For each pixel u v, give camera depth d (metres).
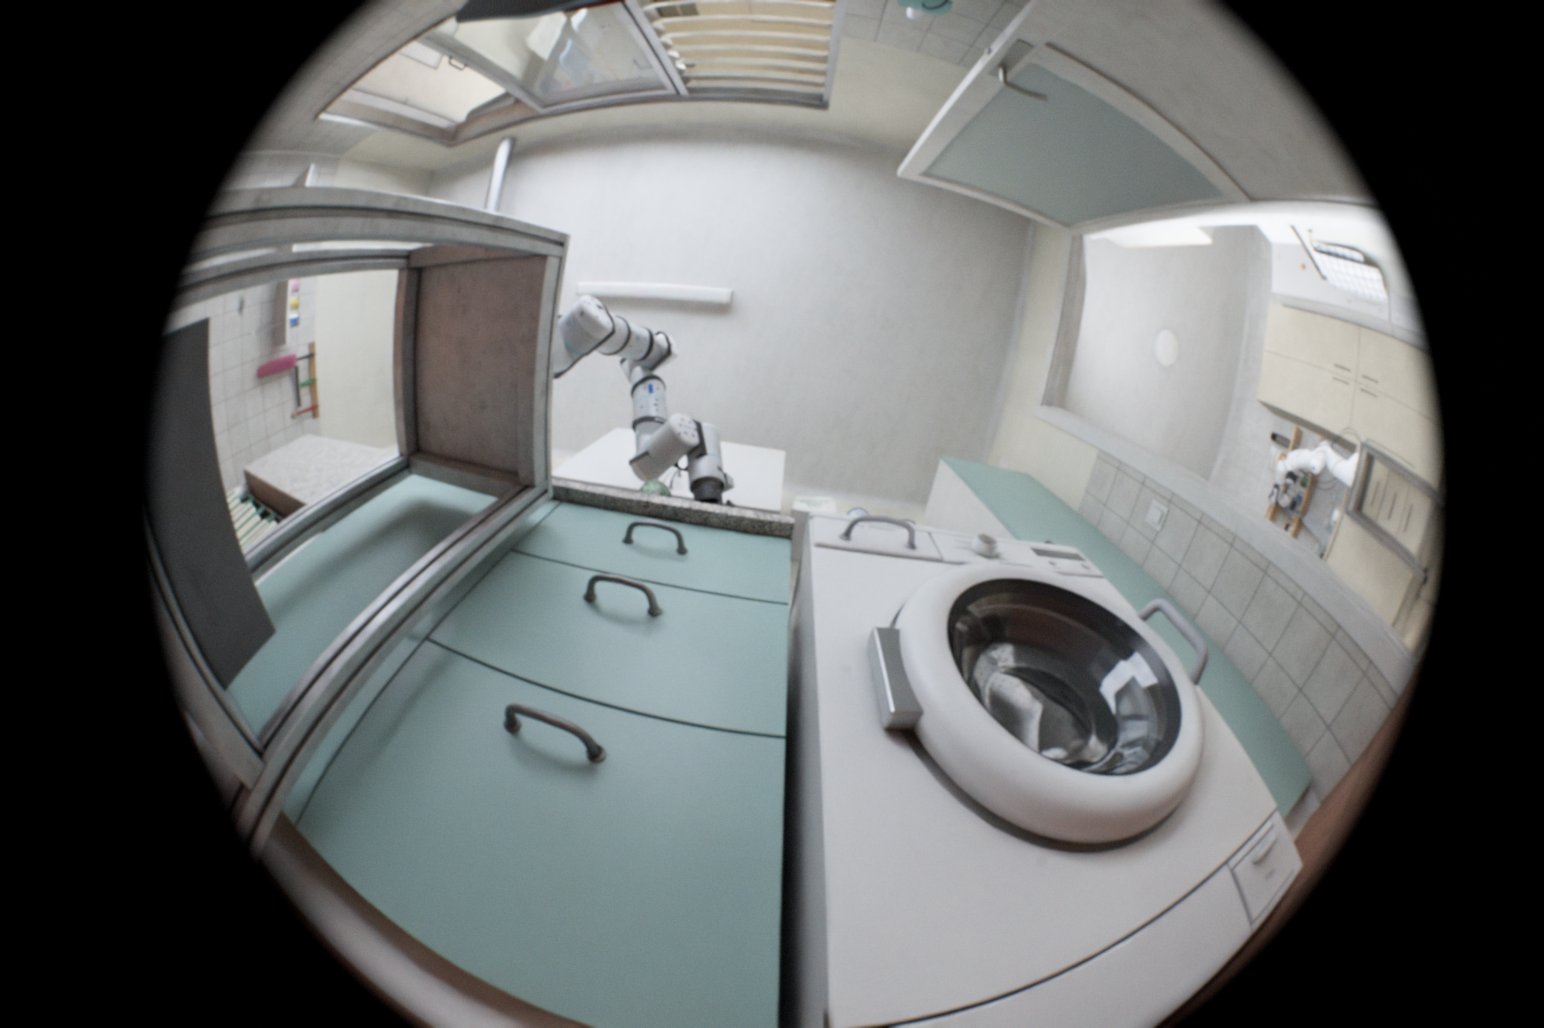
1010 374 2.169
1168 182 0.627
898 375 2.236
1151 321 1.986
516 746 0.286
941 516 1.747
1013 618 0.555
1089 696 0.539
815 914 0.194
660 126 1.632
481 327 0.524
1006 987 0.096
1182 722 0.266
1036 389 1.885
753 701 0.417
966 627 0.542
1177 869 0.133
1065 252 1.545
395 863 0.114
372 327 1.600
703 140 1.699
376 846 0.114
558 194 1.773
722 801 0.299
